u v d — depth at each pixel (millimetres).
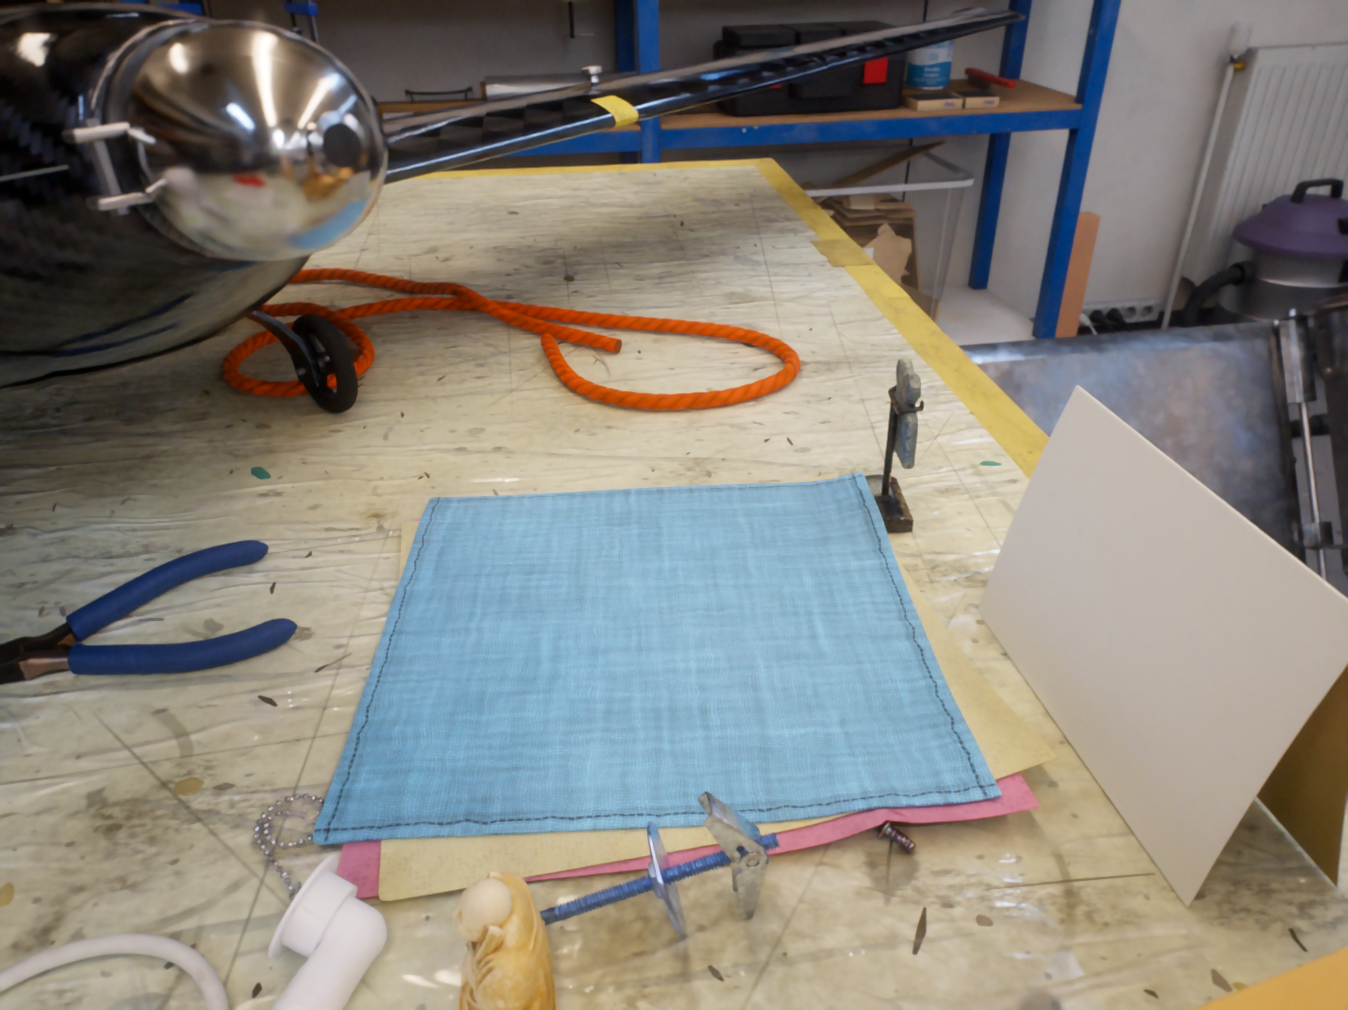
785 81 810
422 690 386
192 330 247
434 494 523
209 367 672
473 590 442
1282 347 1402
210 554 458
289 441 577
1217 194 2721
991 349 1339
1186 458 1348
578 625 420
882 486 495
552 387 638
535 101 680
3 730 377
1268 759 278
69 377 265
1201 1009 164
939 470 538
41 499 523
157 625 430
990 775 335
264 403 622
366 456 560
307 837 327
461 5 2300
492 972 247
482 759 353
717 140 2077
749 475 536
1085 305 2911
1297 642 274
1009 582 406
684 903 307
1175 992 281
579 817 330
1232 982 284
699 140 2072
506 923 250
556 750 357
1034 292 2891
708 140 2075
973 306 2643
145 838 332
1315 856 315
